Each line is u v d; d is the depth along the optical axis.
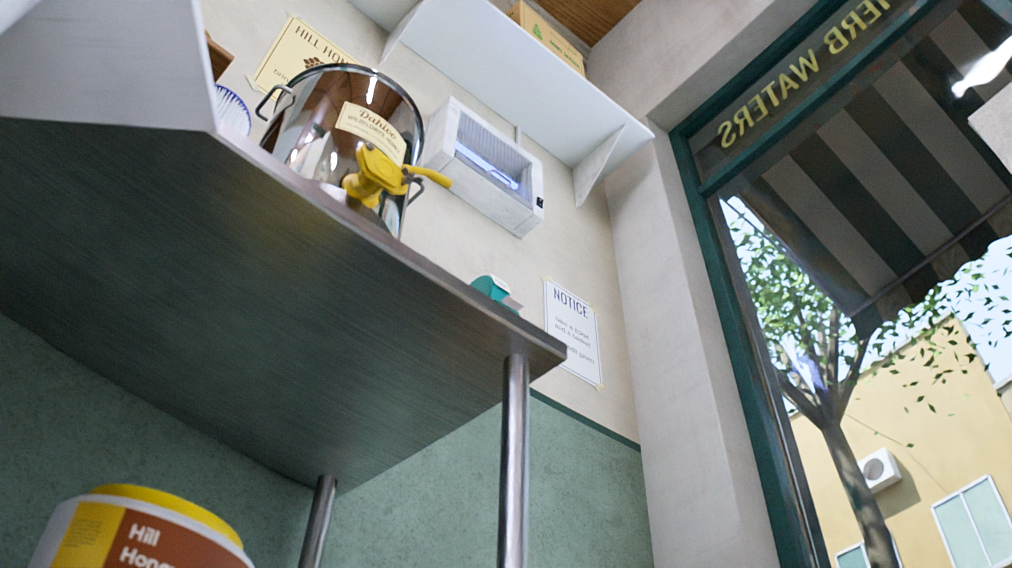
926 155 3.275
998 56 3.088
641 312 2.139
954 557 8.710
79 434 0.928
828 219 3.515
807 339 5.005
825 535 10.700
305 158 1.212
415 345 0.923
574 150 2.643
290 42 2.029
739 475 1.522
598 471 1.607
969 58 3.136
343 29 2.283
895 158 3.333
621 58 3.352
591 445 1.661
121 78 0.667
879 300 3.466
